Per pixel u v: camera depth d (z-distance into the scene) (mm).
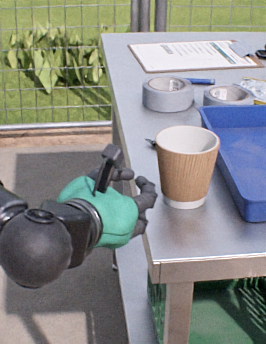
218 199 1058
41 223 581
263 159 1177
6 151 3032
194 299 1805
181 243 949
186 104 1371
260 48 1762
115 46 1748
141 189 797
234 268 936
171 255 923
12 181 2786
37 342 1931
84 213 637
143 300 1817
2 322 2005
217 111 1273
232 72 1585
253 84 1492
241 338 1664
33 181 2788
